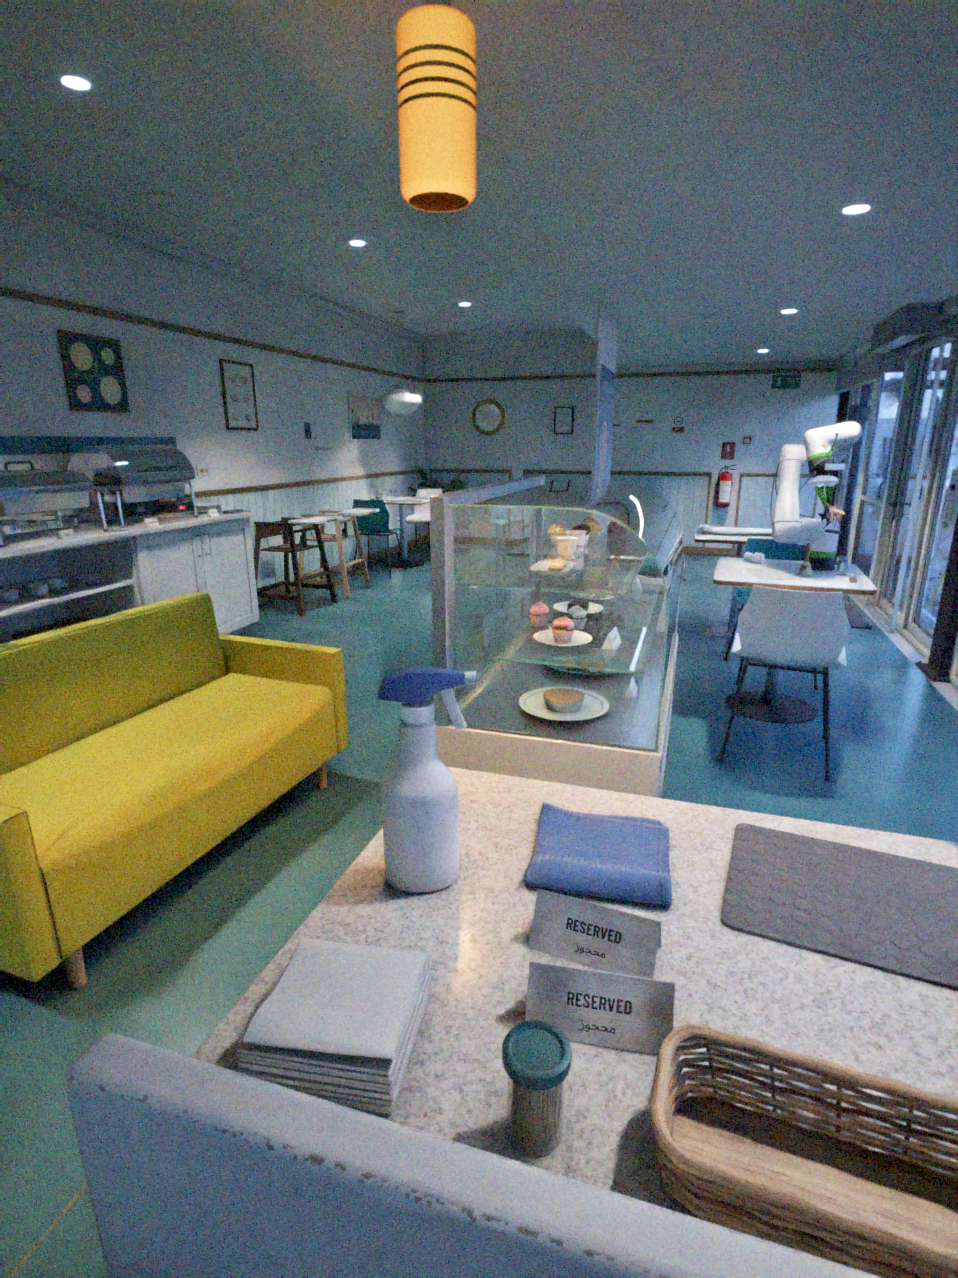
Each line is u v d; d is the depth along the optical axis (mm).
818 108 1826
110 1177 434
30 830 1555
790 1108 503
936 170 2245
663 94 1752
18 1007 1708
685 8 1403
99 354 4160
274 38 1508
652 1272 321
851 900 724
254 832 2471
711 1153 467
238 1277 420
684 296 4209
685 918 702
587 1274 327
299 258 4991
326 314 6574
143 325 4478
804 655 2797
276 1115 393
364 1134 382
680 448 8217
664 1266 322
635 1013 554
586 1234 335
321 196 3723
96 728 2310
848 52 1563
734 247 3141
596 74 1657
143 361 4503
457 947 662
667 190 2425
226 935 1957
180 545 4161
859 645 4726
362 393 7393
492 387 8696
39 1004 1717
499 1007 592
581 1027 559
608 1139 480
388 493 8210
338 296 6308
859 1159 463
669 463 8301
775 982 619
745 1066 491
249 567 4815
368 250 4781
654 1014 551
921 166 2212
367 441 7597
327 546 6951
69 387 3977
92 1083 417
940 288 3987
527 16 1430
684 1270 320
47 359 3851
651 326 5316
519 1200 349
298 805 2654
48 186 3577
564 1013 563
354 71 1643
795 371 7625
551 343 8337
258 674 2835
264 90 2596
